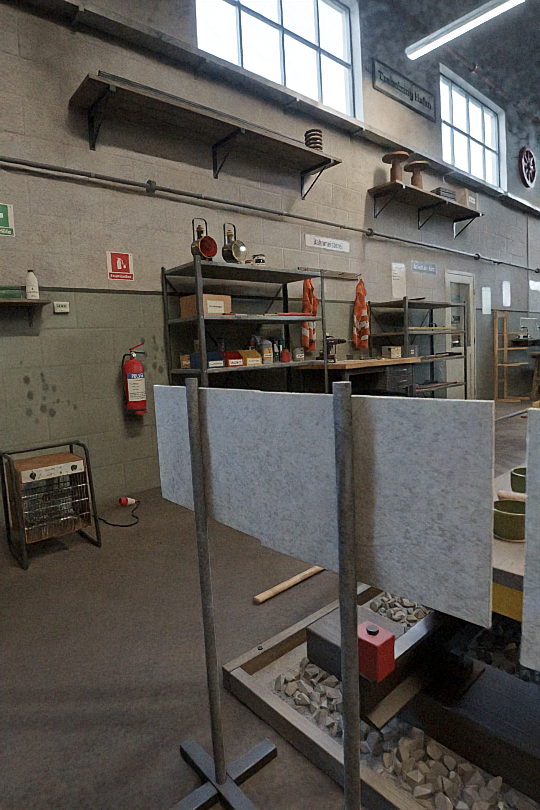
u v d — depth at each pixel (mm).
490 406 517
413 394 4778
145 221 3450
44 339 3022
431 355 5608
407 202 5605
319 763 1091
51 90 2960
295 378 4561
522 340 7884
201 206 3765
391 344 5562
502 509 1100
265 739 1157
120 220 3322
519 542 1012
